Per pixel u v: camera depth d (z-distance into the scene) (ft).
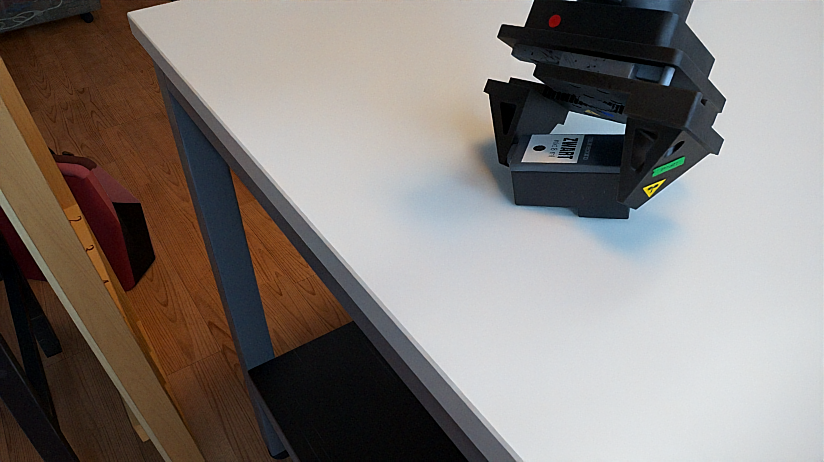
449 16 1.915
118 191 4.216
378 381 2.853
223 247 2.504
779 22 1.838
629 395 0.847
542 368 0.886
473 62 1.659
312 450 2.590
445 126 1.407
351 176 1.265
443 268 1.051
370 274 1.044
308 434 2.649
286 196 1.223
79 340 4.106
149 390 2.901
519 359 0.900
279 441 3.315
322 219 1.160
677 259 1.052
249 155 1.343
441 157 1.310
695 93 0.902
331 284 1.290
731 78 1.560
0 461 3.422
